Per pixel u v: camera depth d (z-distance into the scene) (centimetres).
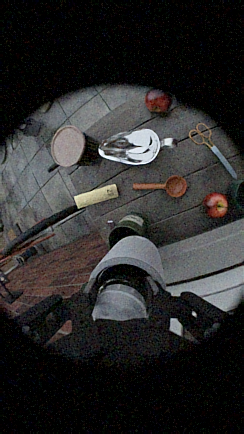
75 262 84.6
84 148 30.3
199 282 30.3
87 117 109.1
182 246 33.2
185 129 29.6
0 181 192.0
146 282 12.4
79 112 108.7
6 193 196.5
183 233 41.9
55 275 78.8
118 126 35.1
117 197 44.6
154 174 37.9
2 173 182.3
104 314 11.6
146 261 15.5
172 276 34.9
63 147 31.6
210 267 30.1
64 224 172.8
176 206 39.4
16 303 61.5
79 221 162.2
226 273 27.1
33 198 175.0
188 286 31.3
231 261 27.4
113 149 33.6
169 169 35.9
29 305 52.6
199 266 31.0
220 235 27.8
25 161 154.7
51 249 204.7
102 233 52.4
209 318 5.6
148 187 37.7
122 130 35.3
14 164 164.1
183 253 31.2
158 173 37.4
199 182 34.3
